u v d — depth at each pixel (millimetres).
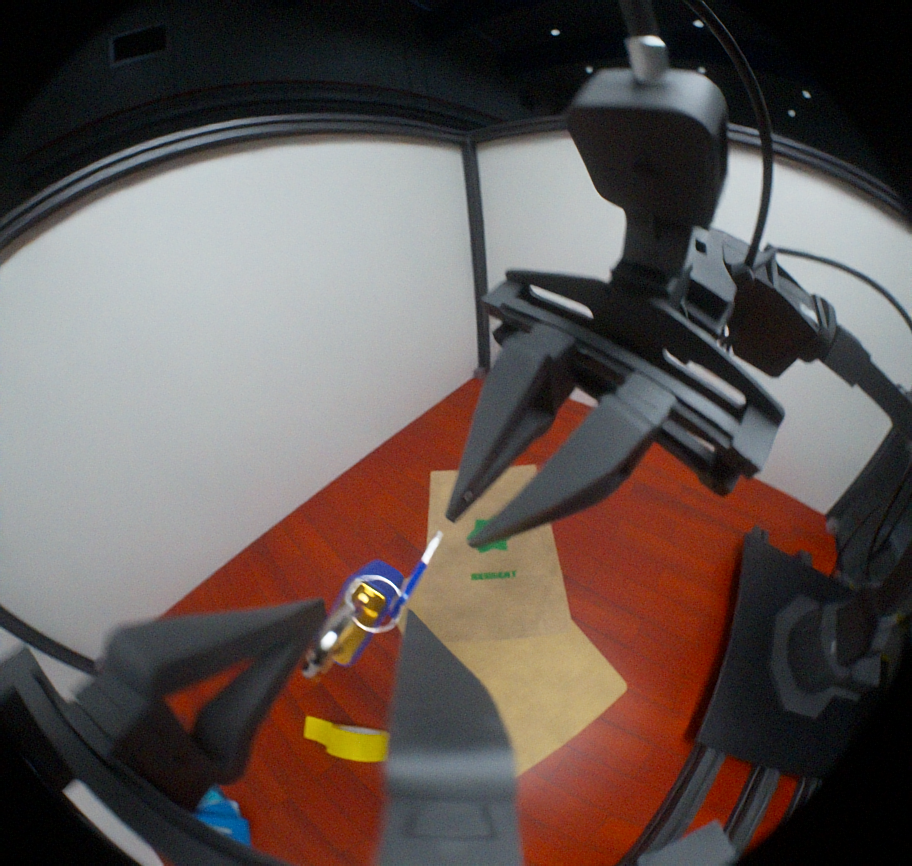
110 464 280
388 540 521
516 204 565
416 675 50
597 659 305
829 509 283
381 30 3102
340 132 332
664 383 88
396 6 2651
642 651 294
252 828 117
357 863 102
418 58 4214
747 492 433
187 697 269
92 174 110
